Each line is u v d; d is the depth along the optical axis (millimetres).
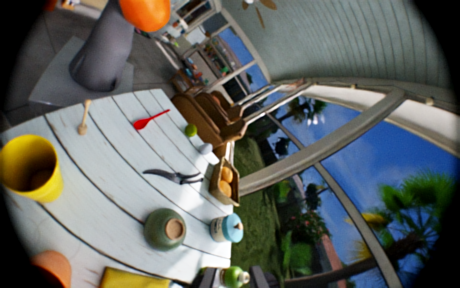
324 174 458
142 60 1445
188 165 445
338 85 951
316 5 568
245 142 6079
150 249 166
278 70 2775
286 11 979
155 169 297
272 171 654
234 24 2796
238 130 1187
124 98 287
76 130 132
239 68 3554
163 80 1830
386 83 417
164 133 411
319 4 532
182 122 552
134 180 228
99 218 118
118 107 262
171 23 2163
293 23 1071
